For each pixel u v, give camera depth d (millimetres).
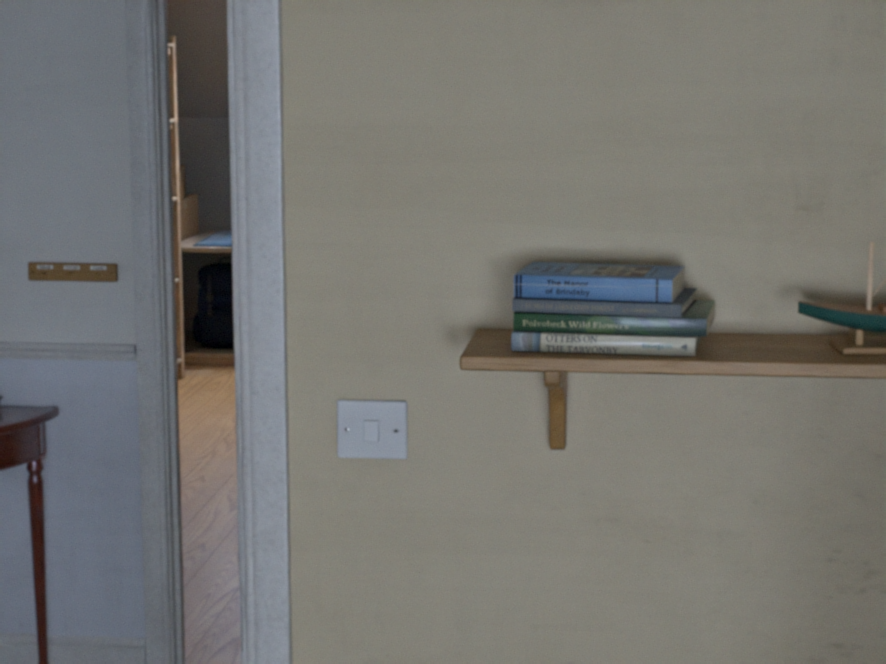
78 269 4791
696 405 2594
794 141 2512
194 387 8472
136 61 4669
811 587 2627
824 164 2514
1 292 4838
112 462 4897
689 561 2638
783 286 2551
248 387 2641
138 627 4978
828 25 2478
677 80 2512
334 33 2547
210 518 6465
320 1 2540
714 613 2649
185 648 5234
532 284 2434
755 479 2606
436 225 2583
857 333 2431
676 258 2558
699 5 2490
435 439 2642
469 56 2534
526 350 2440
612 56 2515
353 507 2673
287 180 2592
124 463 4894
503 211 2570
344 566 2692
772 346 2476
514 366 2415
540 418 2620
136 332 4804
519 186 2561
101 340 4836
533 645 2686
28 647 5005
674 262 2559
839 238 2530
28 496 4876
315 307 2623
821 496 2601
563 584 2663
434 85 2546
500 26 2522
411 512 2666
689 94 2514
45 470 4920
